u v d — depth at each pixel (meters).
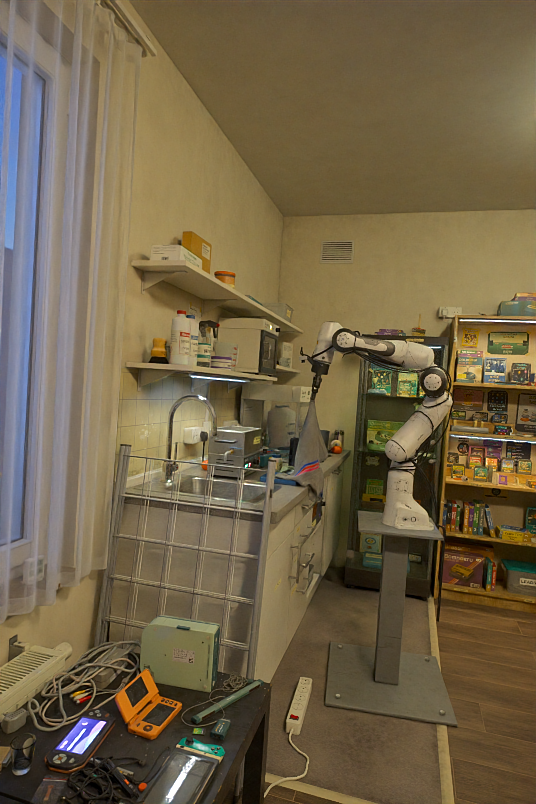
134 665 1.421
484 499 3.410
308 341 3.753
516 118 2.288
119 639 1.846
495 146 2.550
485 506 3.224
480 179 2.940
